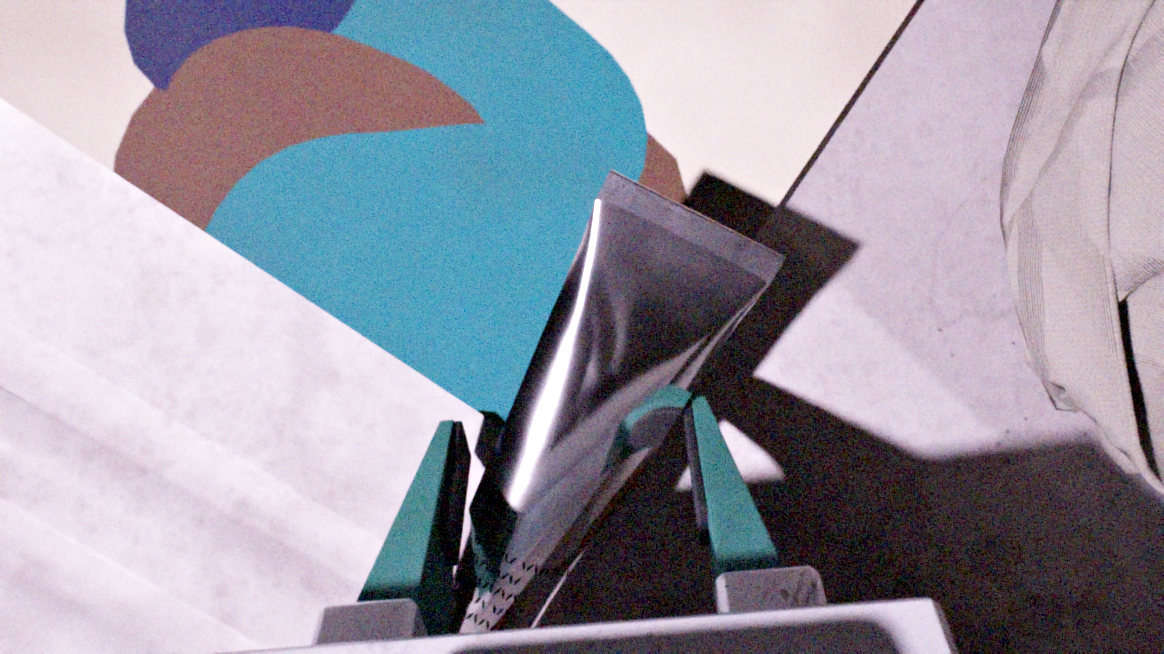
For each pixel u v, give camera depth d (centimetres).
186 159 21.6
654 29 22.5
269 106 21.7
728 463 19.1
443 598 18.9
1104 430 21.2
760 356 23.6
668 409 20.5
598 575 23.5
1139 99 20.2
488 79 22.2
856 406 24.0
